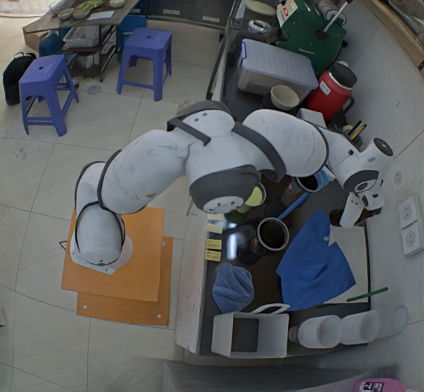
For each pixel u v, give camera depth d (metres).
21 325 1.187
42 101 1.809
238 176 0.454
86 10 1.251
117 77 2.041
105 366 1.242
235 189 0.454
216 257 0.856
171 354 1.357
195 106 0.512
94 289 0.886
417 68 0.690
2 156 1.558
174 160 0.474
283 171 0.499
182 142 0.490
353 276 0.927
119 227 0.629
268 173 0.561
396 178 0.883
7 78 1.479
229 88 1.167
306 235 0.950
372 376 0.666
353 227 1.015
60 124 1.639
